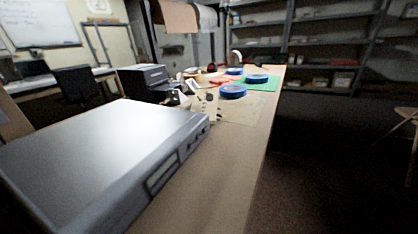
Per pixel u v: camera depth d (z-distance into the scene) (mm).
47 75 2204
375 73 2648
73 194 190
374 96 2488
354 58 2681
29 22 2075
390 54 2467
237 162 302
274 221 983
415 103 2266
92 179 209
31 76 2071
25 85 1750
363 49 2579
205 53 4116
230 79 847
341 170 1297
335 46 2722
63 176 218
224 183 261
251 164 295
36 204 181
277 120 2099
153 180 226
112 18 3011
